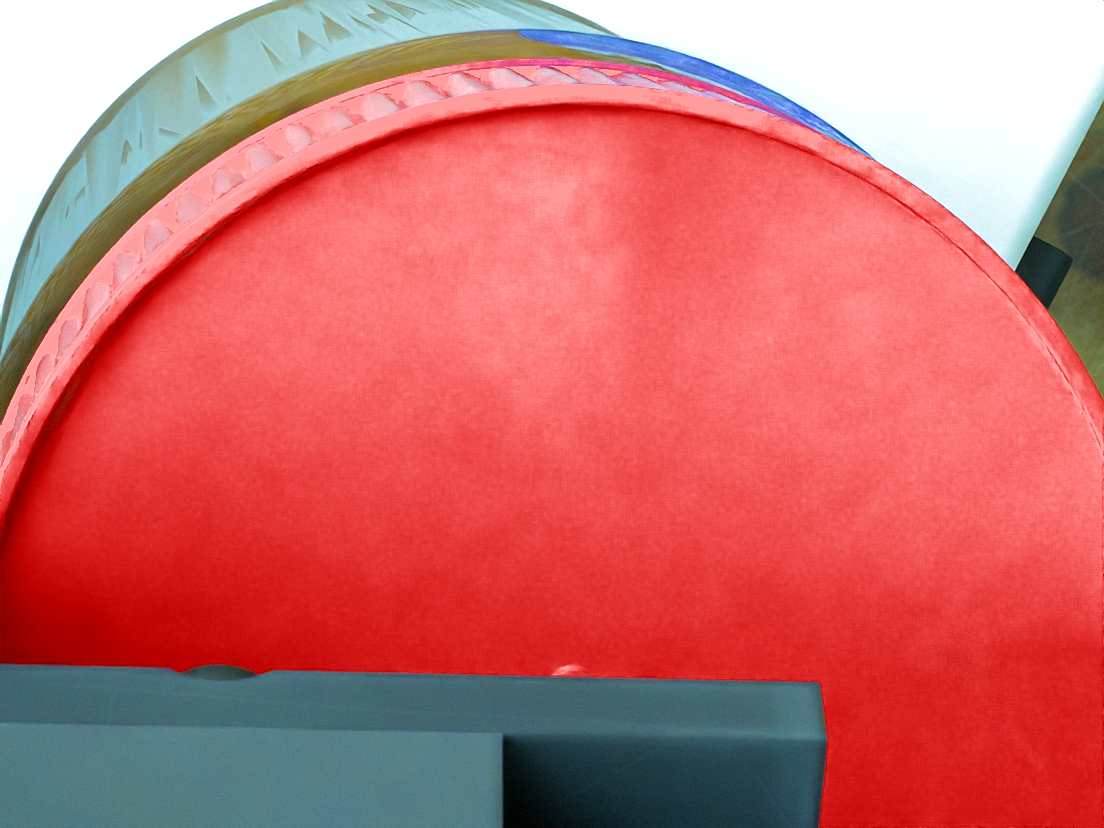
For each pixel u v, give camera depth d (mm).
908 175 374
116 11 359
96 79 360
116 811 130
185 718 135
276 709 136
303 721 135
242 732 134
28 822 129
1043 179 377
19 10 358
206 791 131
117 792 131
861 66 371
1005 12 372
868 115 372
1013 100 374
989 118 374
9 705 135
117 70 360
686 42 368
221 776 132
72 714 135
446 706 136
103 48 360
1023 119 375
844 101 372
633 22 367
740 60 369
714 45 369
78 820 129
